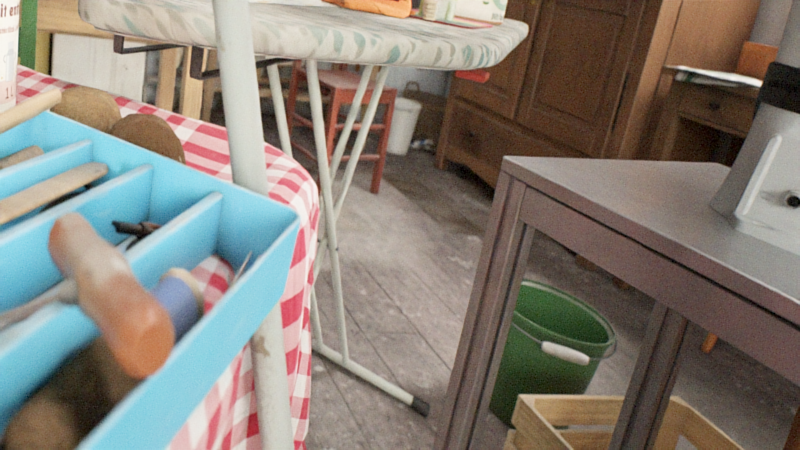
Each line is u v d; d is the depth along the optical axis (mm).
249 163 378
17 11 531
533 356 1466
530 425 1242
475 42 764
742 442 1604
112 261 222
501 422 1564
